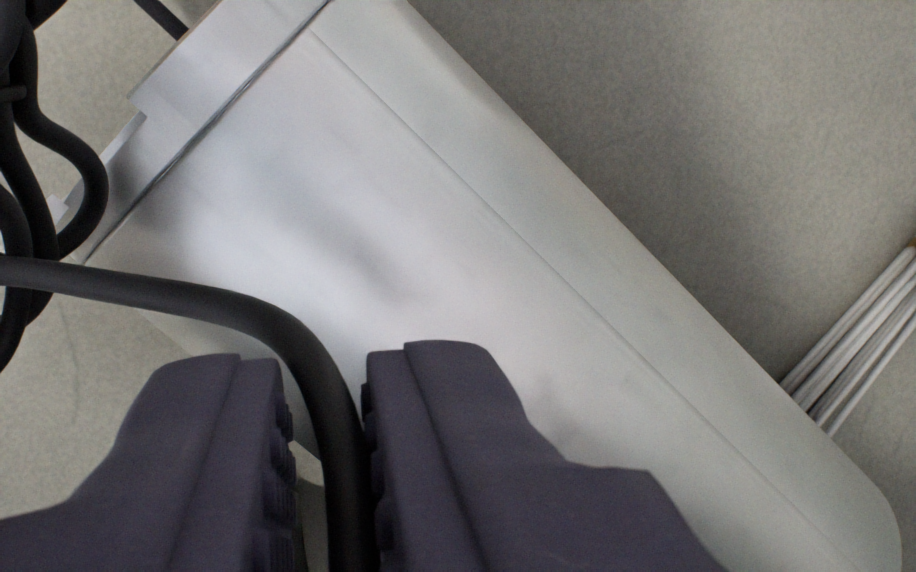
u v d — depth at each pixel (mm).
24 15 108
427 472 53
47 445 237
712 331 198
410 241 161
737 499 185
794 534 190
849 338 265
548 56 243
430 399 66
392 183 159
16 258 113
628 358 177
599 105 248
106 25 221
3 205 125
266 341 87
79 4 219
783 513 189
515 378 169
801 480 194
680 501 180
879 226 271
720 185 259
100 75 223
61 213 171
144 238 159
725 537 184
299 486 252
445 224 163
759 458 189
